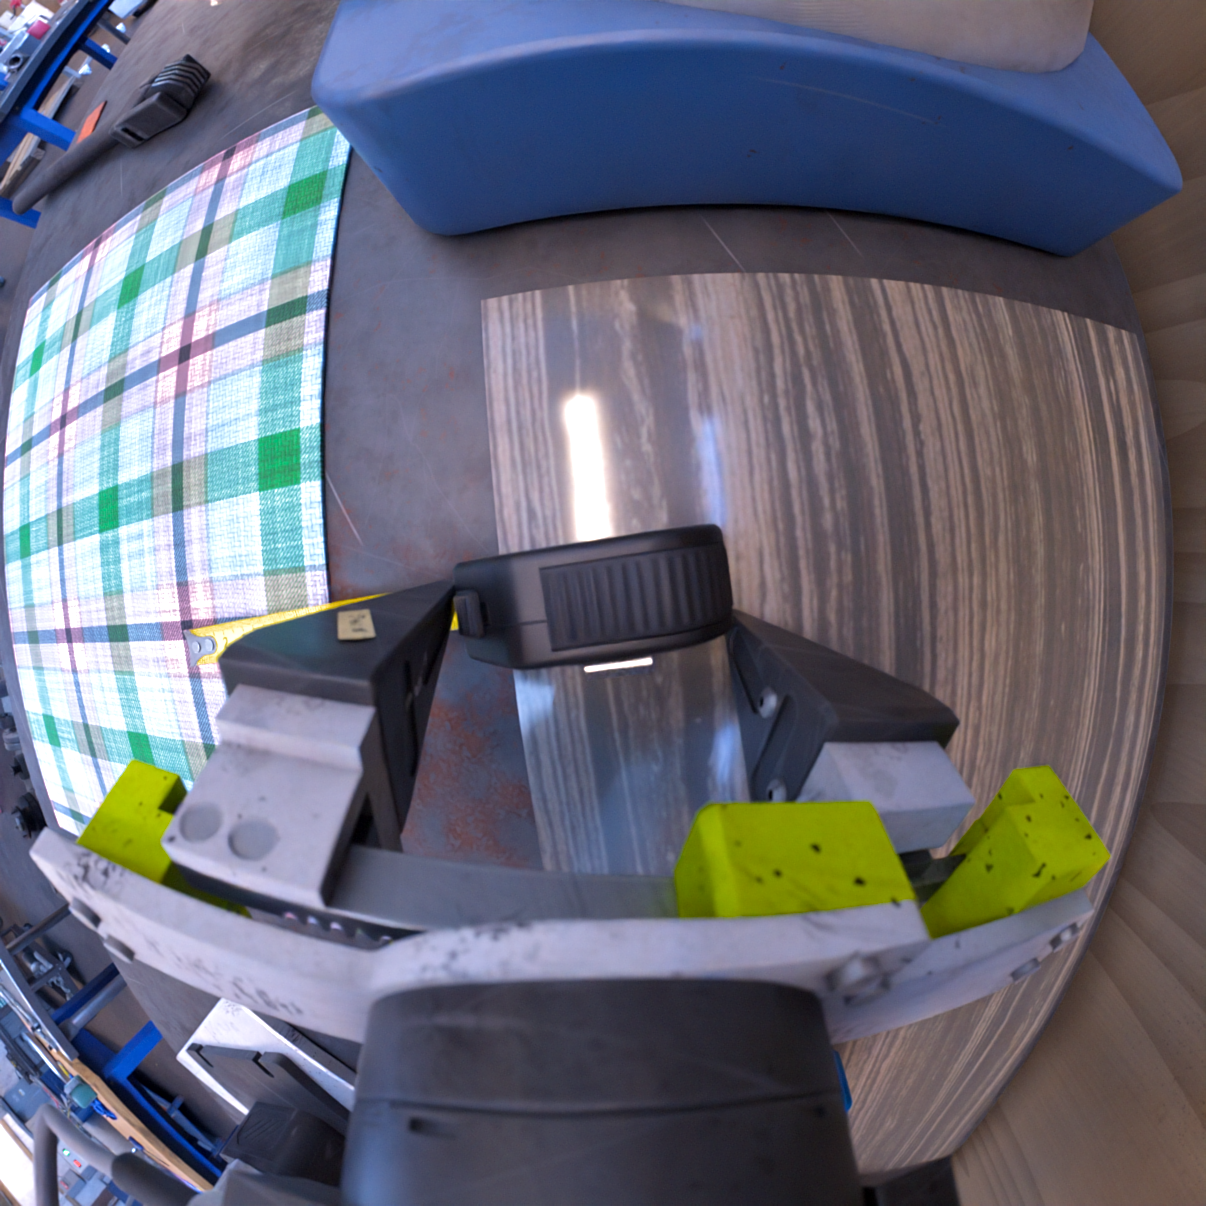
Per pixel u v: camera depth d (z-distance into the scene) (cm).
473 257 13.8
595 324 13.8
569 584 9.6
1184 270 8.5
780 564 14.2
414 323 14.2
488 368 14.2
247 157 13.4
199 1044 19.5
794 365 13.4
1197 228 6.5
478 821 16.1
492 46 6.1
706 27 5.7
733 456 13.9
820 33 5.4
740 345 13.5
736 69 6.6
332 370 14.6
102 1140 96.5
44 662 17.5
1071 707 13.8
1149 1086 6.6
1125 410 12.1
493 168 10.0
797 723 8.2
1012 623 13.7
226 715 6.0
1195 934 8.9
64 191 14.2
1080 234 9.2
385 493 15.0
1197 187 5.2
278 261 14.0
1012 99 5.1
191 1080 167.4
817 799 7.2
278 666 6.5
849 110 7.4
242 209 13.8
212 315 14.4
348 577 15.4
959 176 8.8
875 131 8.0
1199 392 10.3
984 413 13.0
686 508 14.2
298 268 14.0
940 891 7.1
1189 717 12.8
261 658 6.6
